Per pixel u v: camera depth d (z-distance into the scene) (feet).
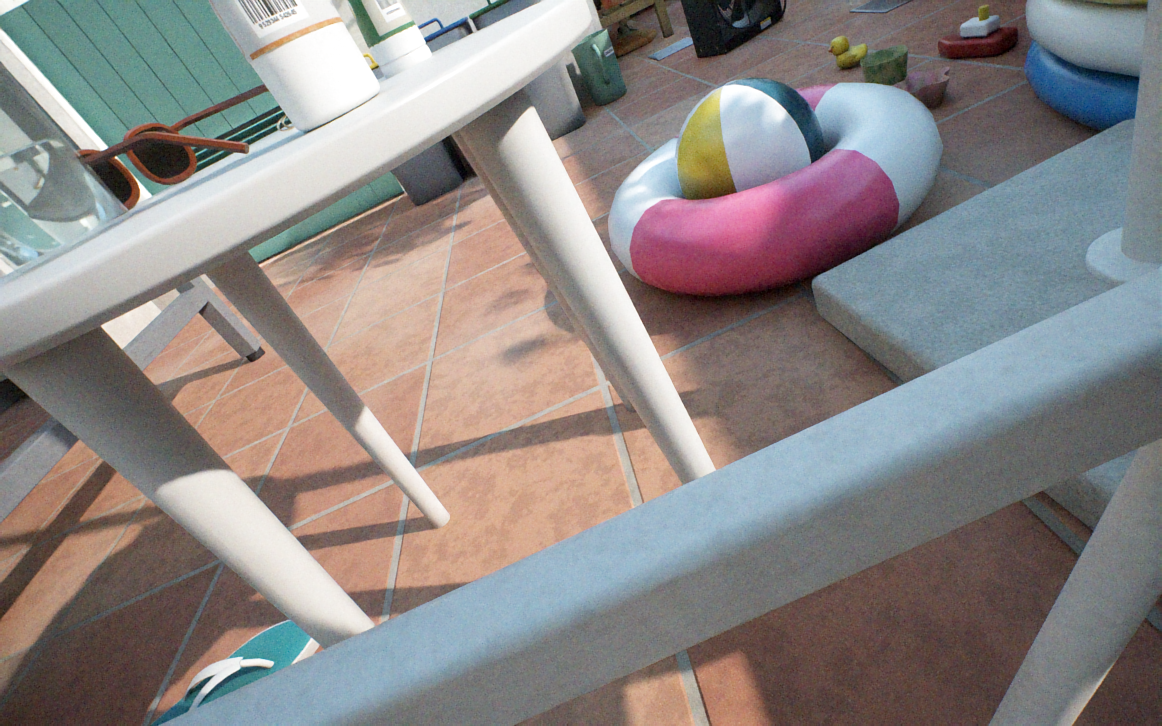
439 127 0.713
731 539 0.488
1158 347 0.471
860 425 0.522
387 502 2.529
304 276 6.355
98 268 0.608
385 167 0.689
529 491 2.225
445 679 0.501
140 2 6.251
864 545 0.517
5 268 6.161
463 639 0.510
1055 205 2.009
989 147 2.852
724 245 2.413
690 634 0.534
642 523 0.532
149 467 0.935
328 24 0.831
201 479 0.987
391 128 0.677
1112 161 2.073
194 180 1.197
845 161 2.347
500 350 3.214
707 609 0.519
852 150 2.380
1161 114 1.388
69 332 0.643
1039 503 1.451
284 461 3.198
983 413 0.483
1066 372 0.482
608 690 1.511
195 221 0.613
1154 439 0.526
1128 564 0.643
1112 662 0.723
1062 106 2.663
